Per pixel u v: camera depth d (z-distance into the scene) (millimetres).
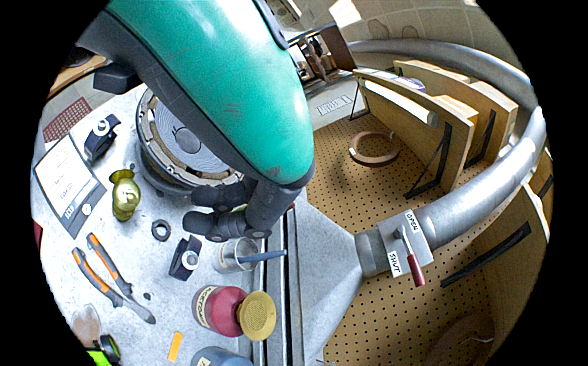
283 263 352
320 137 786
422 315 179
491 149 185
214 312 191
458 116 159
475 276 137
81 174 88
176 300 199
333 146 685
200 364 122
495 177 132
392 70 943
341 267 267
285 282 324
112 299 77
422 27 506
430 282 215
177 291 212
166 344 117
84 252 67
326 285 259
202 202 111
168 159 188
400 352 147
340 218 460
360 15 1138
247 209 102
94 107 361
